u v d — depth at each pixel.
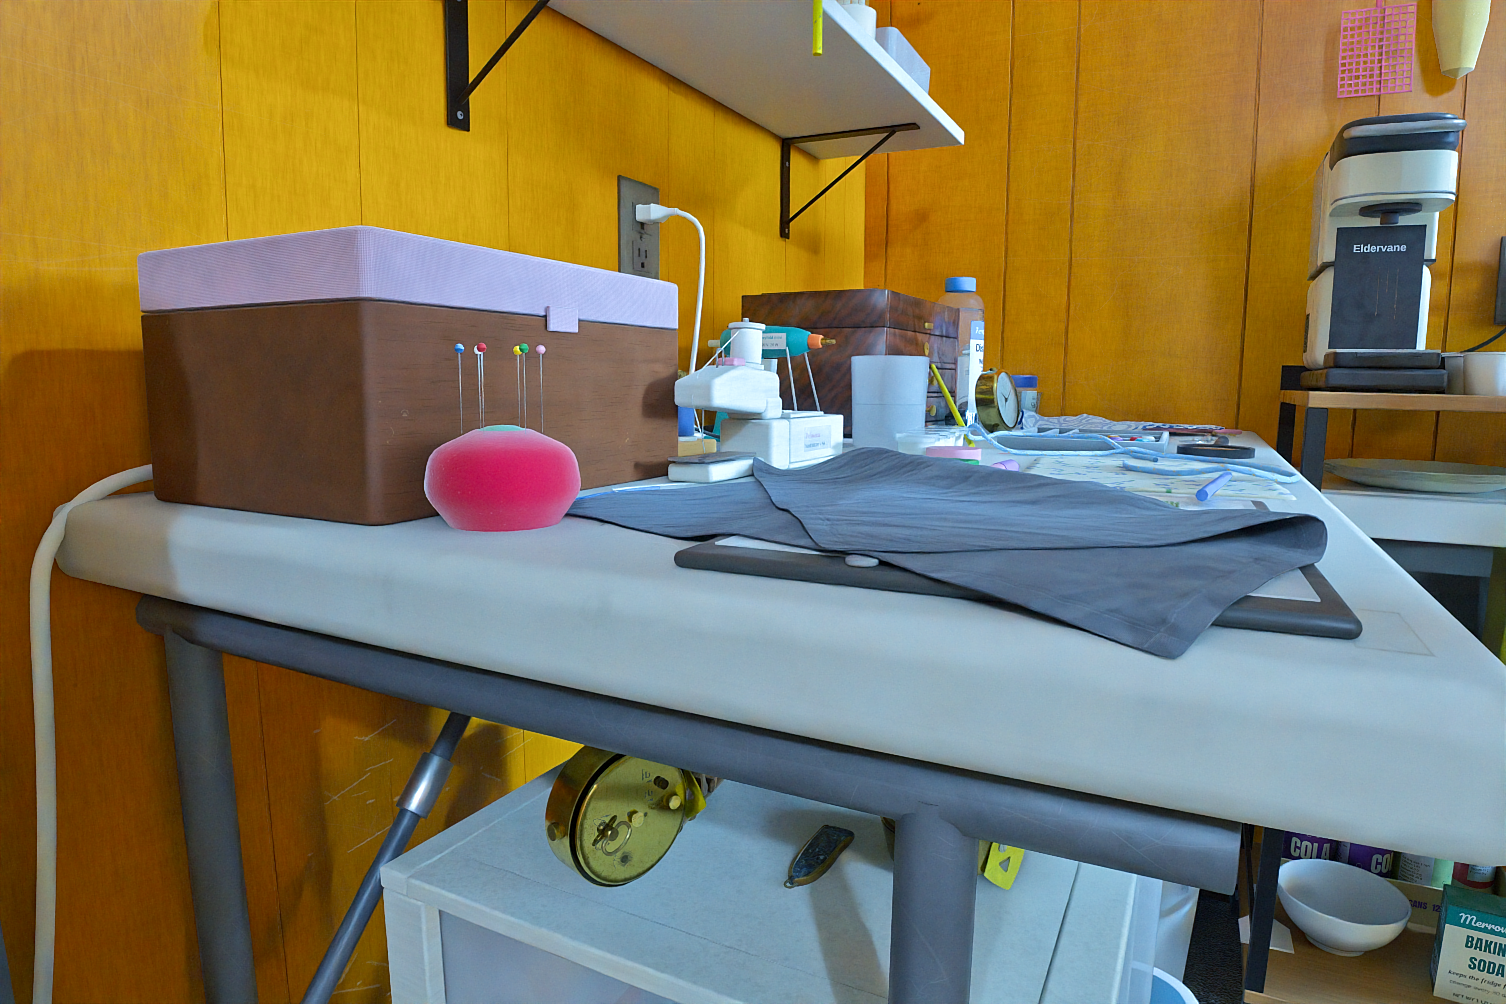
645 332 0.539
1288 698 0.194
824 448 0.676
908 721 0.234
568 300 0.470
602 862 0.429
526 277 0.439
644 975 0.380
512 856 0.471
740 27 0.806
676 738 0.285
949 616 0.238
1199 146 1.245
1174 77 1.248
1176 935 1.087
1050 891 0.442
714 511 0.413
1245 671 0.200
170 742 0.517
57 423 0.452
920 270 1.453
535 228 0.772
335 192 0.592
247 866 0.566
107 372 0.472
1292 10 1.171
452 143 0.680
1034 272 1.371
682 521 0.383
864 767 0.258
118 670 0.488
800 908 0.427
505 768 0.786
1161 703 0.205
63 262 0.448
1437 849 0.183
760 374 0.581
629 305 0.522
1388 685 0.188
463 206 0.696
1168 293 1.288
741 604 0.259
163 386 0.423
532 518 0.363
